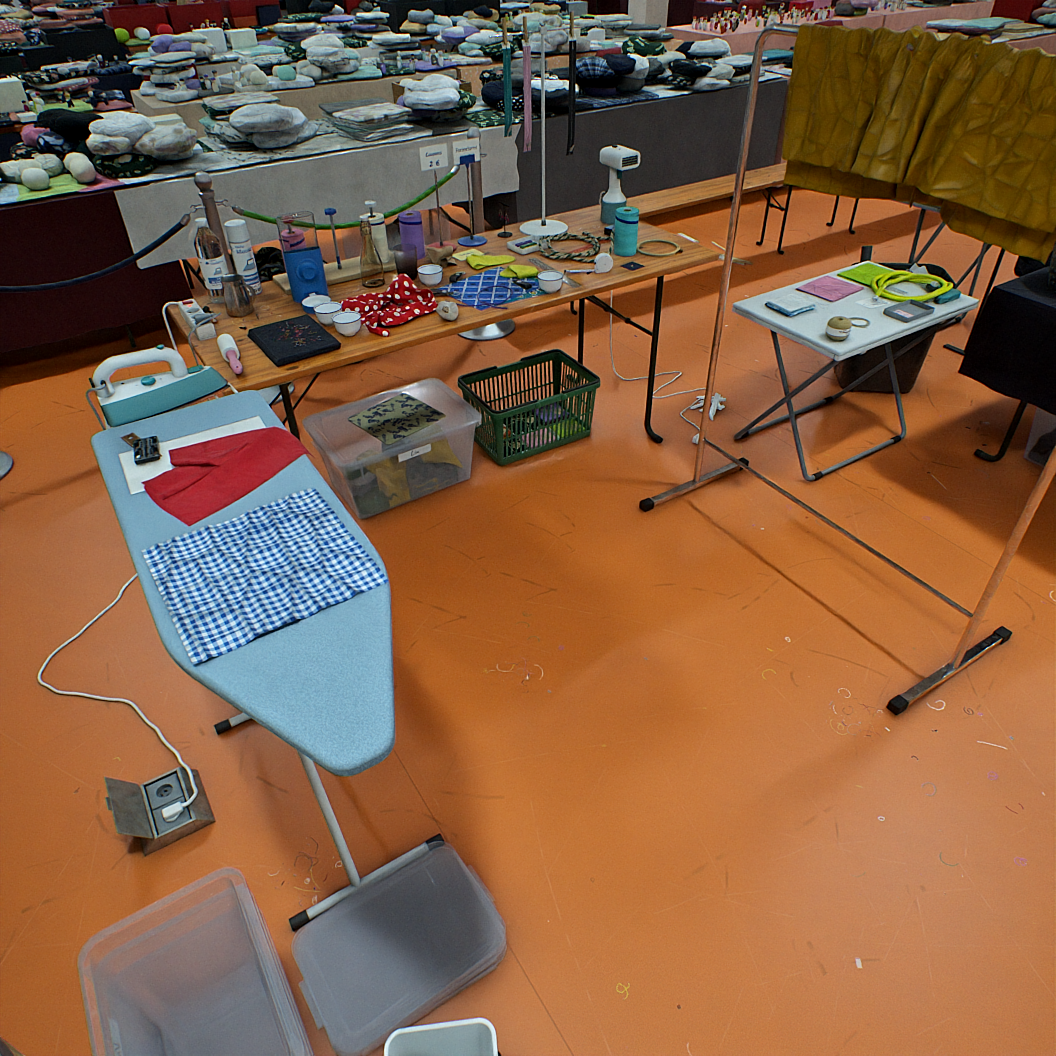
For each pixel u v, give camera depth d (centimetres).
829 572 261.0
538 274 256.0
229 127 391.8
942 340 391.7
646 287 451.7
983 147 166.7
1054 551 266.8
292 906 178.0
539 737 212.3
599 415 342.3
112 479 158.0
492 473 309.7
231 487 154.8
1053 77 151.7
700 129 514.3
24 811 198.1
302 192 401.0
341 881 182.3
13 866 186.8
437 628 244.7
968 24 633.6
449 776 203.5
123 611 253.5
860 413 339.1
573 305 423.3
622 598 253.4
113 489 155.3
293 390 365.0
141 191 363.7
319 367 221.6
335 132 433.4
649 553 270.3
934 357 377.8
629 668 230.5
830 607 248.3
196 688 228.0
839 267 469.4
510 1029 157.8
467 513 289.9
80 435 338.2
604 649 236.5
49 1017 161.3
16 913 178.1
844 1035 155.8
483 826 192.4
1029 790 196.9
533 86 458.1
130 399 175.0
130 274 379.1
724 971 165.5
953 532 275.7
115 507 151.1
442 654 236.3
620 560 267.8
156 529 145.1
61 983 166.3
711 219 542.4
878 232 515.2
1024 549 268.0
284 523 145.3
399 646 239.2
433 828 192.2
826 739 209.9
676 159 515.8
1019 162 161.5
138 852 188.9
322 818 194.9
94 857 188.2
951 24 648.0
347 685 115.4
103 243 365.6
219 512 148.7
